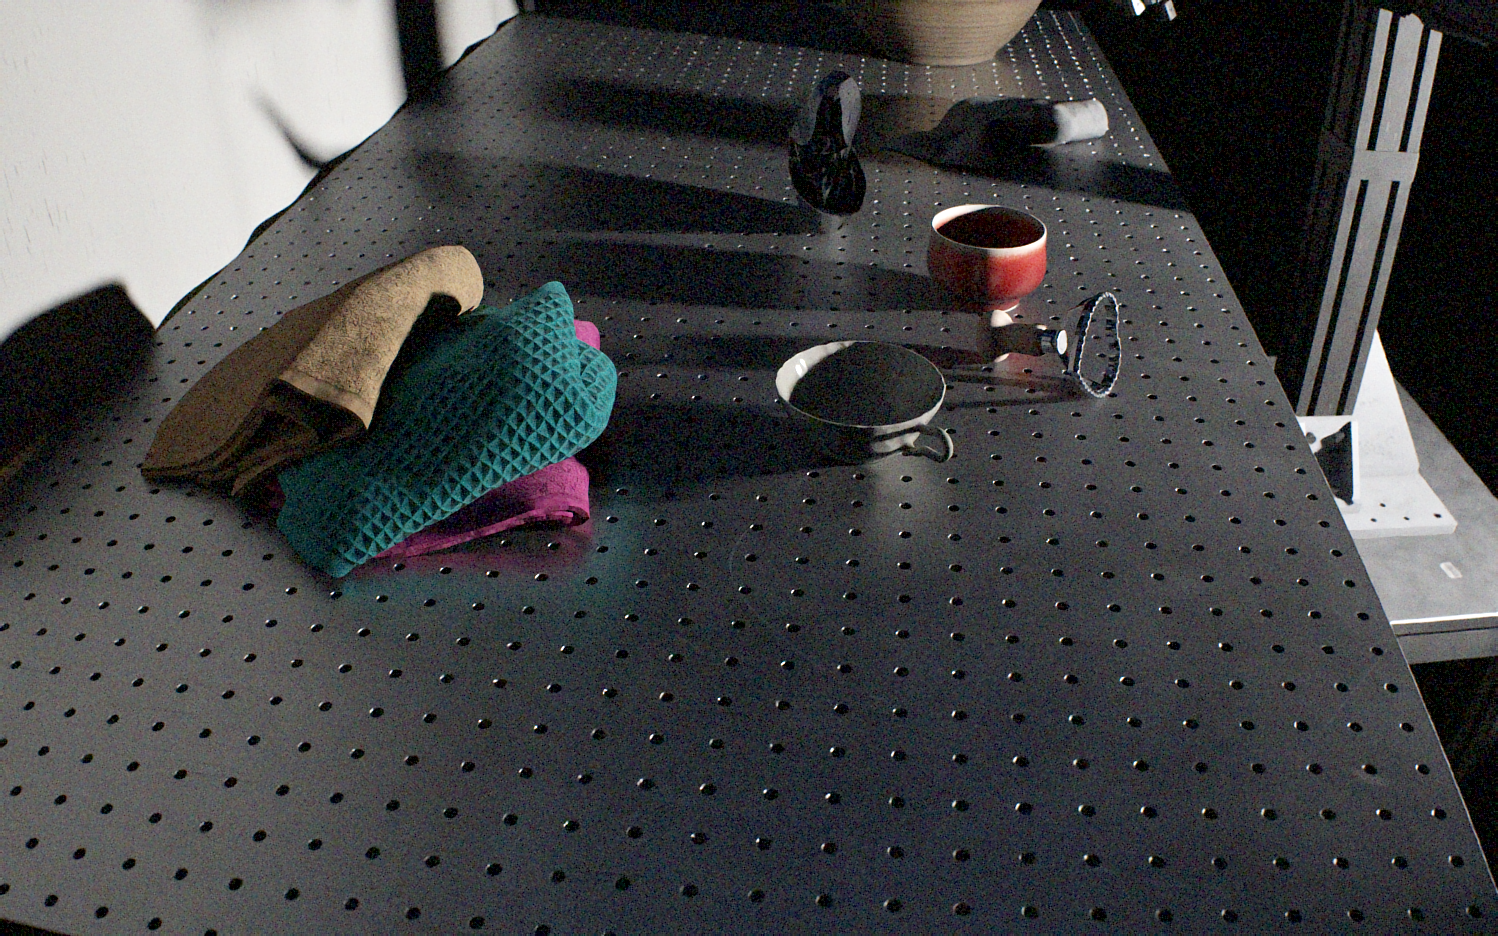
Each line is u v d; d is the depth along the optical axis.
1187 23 4.545
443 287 0.699
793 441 0.690
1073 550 0.599
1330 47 4.315
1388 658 0.521
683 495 0.648
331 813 0.466
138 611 0.574
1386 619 0.543
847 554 0.602
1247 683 0.514
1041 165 1.064
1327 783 0.462
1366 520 1.003
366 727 0.507
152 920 0.419
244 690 0.526
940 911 0.423
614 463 0.676
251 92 0.963
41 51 0.676
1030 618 0.557
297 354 0.613
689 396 0.735
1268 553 0.590
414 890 0.435
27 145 0.680
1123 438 0.686
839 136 0.895
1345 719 0.491
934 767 0.483
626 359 0.776
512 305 0.659
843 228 0.946
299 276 0.907
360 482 0.599
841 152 0.978
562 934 0.419
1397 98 0.852
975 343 0.783
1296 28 4.561
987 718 0.505
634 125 1.182
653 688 0.526
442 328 0.697
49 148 0.698
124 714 0.512
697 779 0.481
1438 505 1.017
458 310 0.720
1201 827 0.448
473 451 0.599
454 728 0.507
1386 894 0.413
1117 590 0.572
